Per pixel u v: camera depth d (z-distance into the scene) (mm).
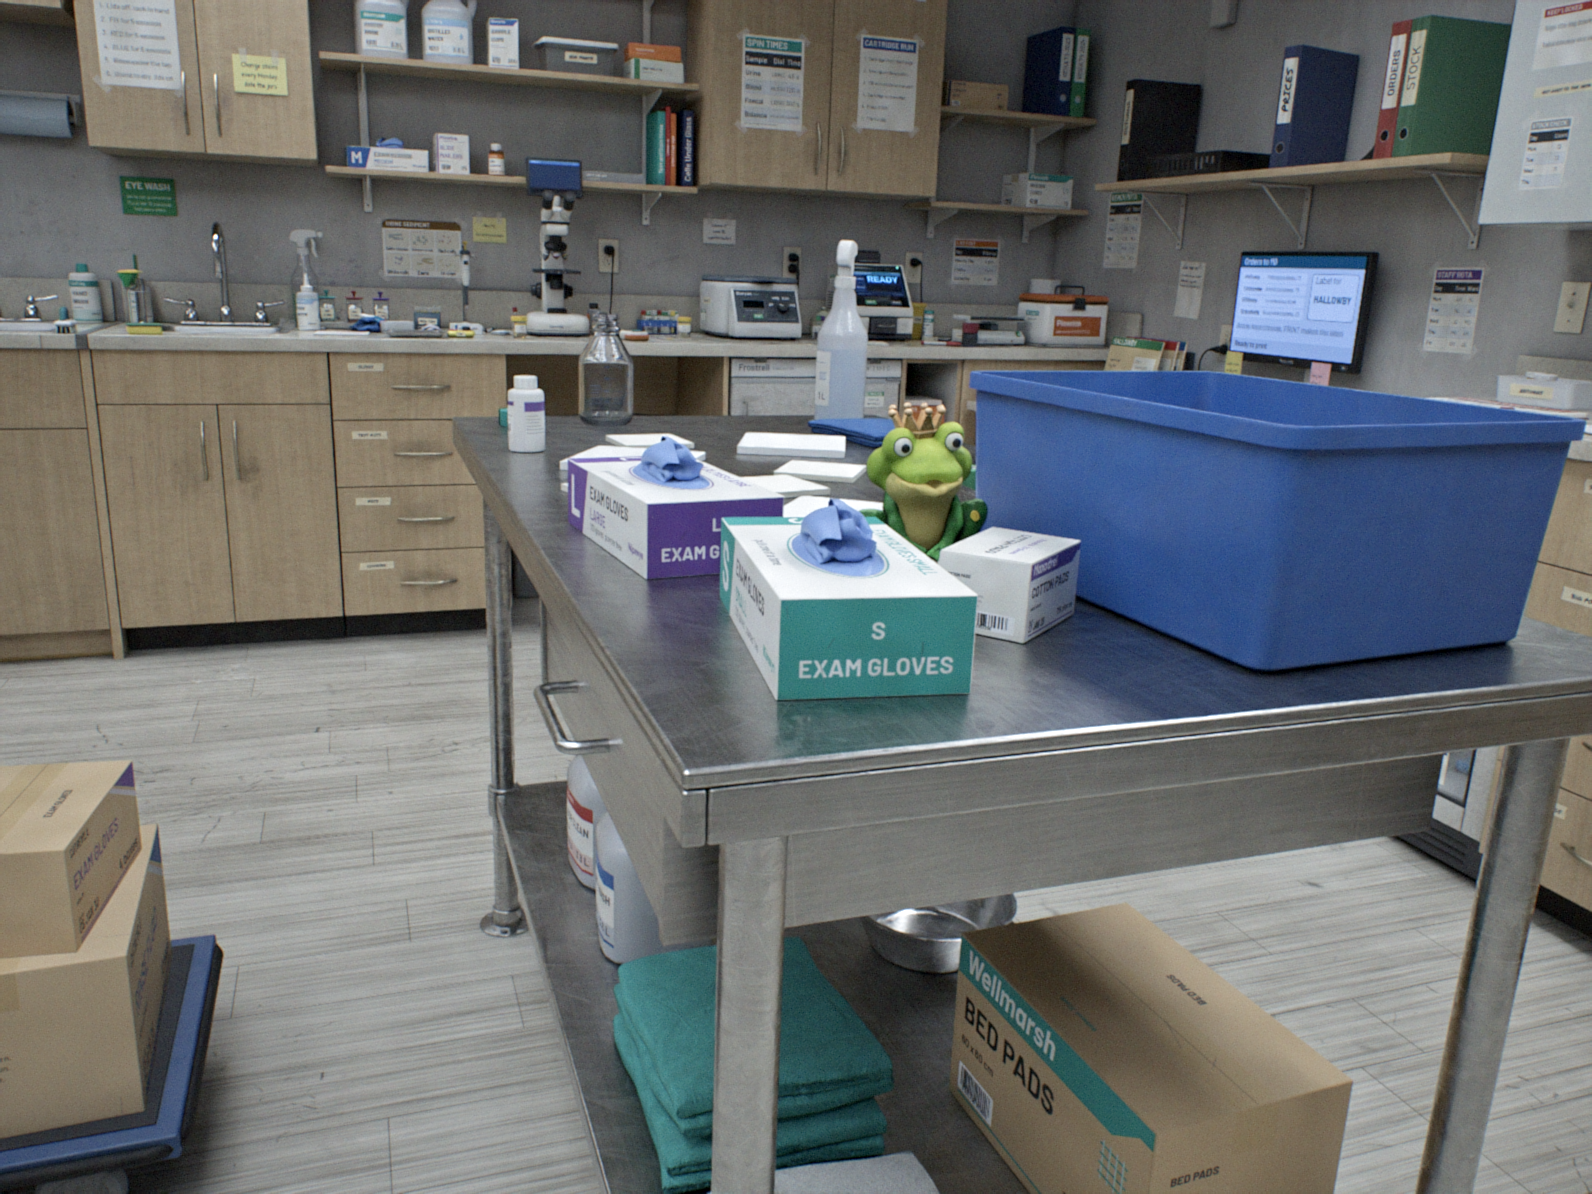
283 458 3519
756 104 3989
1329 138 3362
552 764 2892
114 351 3309
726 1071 752
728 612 926
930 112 4191
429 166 4015
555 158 4138
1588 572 2163
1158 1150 1039
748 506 1040
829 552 800
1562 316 2825
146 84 3420
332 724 3087
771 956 732
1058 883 872
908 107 4160
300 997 1956
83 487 3368
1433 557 855
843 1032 1311
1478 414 952
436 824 2566
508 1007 1950
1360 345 3285
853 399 2071
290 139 3573
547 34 4031
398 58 3684
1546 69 2541
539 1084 1771
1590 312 2768
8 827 1411
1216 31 3887
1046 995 1226
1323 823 945
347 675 3447
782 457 1697
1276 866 2519
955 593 752
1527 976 2147
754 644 815
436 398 3617
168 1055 1556
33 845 1371
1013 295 4834
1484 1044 983
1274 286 3562
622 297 4312
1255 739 761
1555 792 929
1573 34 2481
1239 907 2348
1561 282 2830
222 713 3132
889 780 679
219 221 3855
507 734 2085
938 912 1768
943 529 1017
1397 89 2920
